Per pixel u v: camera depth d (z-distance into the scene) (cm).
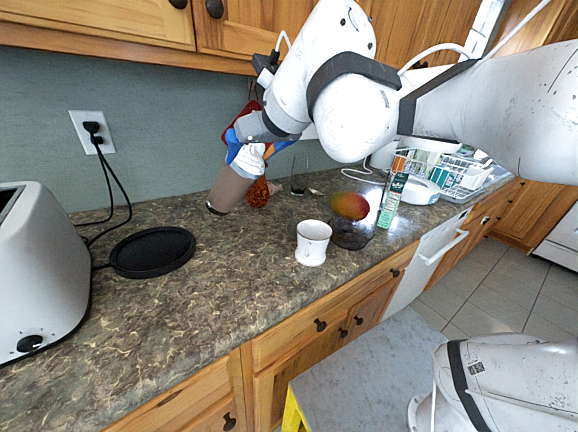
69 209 65.0
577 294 186.5
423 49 77.0
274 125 30.9
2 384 29.9
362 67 18.9
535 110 13.0
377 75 19.5
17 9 27.7
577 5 149.6
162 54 39.1
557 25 145.6
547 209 209.1
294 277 51.5
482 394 23.9
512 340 30.2
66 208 64.5
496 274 199.4
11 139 52.4
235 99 78.0
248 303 44.3
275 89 26.1
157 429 37.5
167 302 42.8
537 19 149.5
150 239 56.1
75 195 64.4
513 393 21.8
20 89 49.8
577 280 202.4
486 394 24.3
